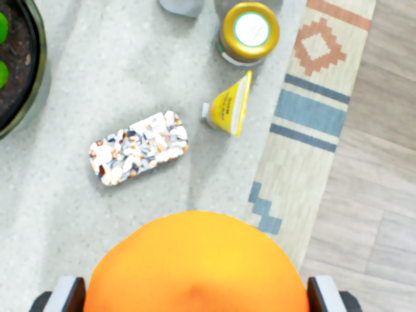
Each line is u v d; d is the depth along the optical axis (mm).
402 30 1454
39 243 443
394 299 1463
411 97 1460
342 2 1423
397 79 1453
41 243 444
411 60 1459
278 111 1402
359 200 1442
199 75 460
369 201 1446
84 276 449
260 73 467
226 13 462
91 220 449
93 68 448
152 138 441
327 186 1428
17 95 331
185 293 134
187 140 445
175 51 457
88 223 449
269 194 1402
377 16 1443
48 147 443
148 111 455
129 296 137
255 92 467
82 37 446
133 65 452
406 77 1457
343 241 1437
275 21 427
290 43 471
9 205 439
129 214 454
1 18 311
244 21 424
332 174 1429
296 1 471
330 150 1423
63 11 443
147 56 454
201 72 460
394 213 1457
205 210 462
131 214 454
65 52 444
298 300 144
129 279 139
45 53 323
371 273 1451
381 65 1446
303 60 1409
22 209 441
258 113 467
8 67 328
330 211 1430
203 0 425
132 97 453
